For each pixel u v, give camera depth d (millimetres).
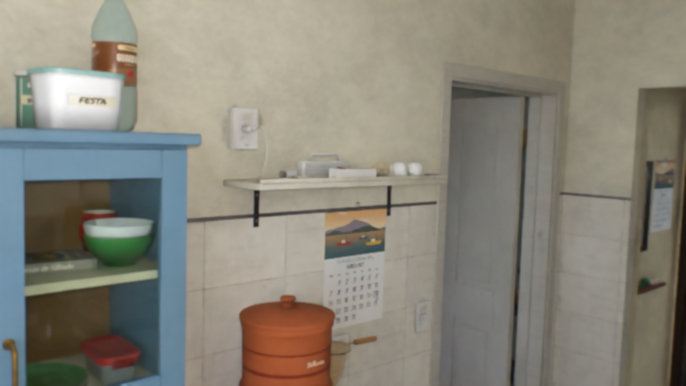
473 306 3520
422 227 2512
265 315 1771
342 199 2202
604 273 3131
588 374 3208
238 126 1836
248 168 1924
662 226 3838
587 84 3163
